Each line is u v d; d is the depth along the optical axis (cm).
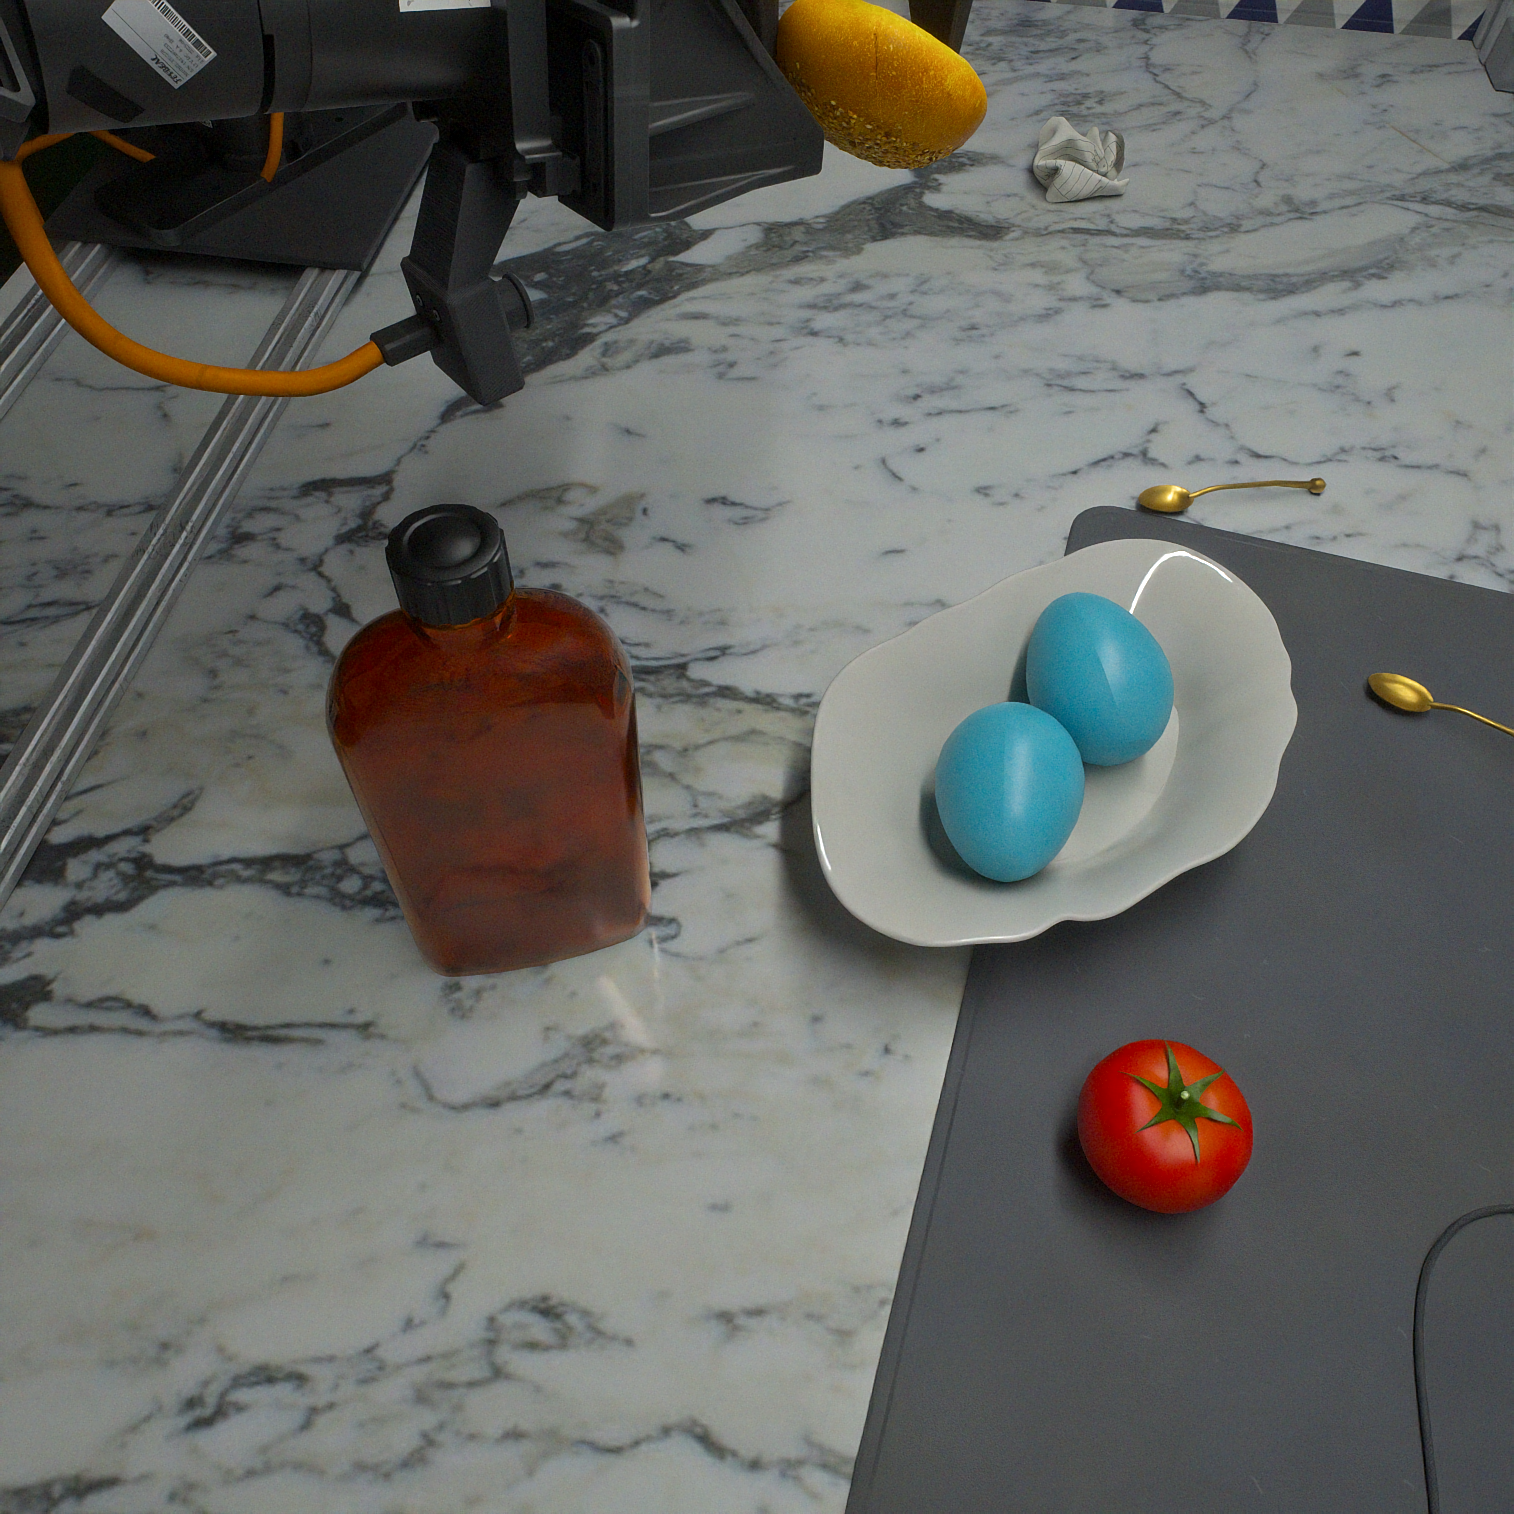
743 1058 47.9
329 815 53.9
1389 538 65.4
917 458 68.1
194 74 28.3
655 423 69.3
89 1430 40.1
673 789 55.1
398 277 76.6
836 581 62.6
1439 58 96.2
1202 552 64.1
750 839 53.7
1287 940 51.2
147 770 55.0
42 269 30.4
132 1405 40.6
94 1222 43.8
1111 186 82.4
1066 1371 41.6
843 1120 46.6
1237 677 54.4
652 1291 43.0
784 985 49.7
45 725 53.9
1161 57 95.3
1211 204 83.5
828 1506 39.4
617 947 50.5
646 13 30.0
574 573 62.5
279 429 68.2
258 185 75.9
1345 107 91.5
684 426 69.2
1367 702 58.6
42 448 66.9
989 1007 49.2
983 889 49.3
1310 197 84.3
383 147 80.2
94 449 67.0
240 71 28.8
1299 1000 49.7
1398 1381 41.7
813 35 38.3
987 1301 42.8
